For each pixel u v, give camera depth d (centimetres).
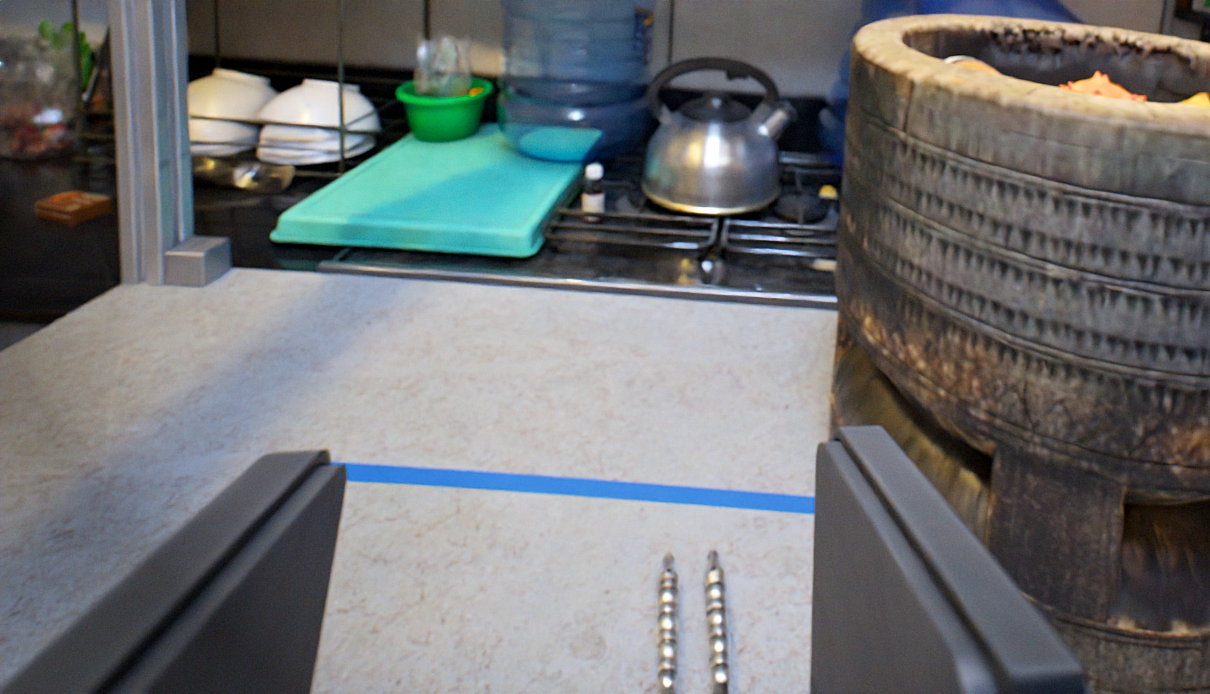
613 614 43.3
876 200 44.7
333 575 44.9
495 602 43.7
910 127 41.6
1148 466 36.5
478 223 97.5
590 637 42.0
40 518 48.2
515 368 64.3
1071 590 38.4
